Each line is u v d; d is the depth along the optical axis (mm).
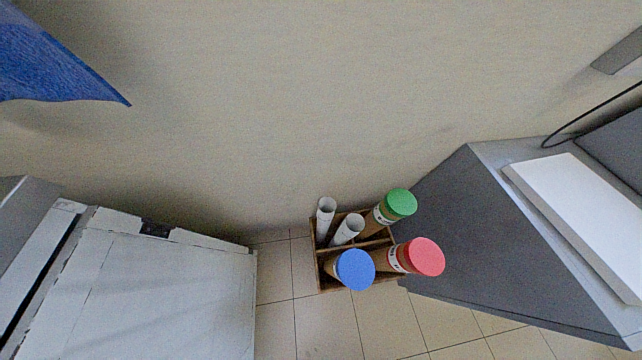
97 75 130
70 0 134
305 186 516
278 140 318
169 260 326
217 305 464
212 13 154
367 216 580
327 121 294
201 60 185
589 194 326
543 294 306
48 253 182
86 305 200
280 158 370
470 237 439
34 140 239
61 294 178
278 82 220
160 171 347
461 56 225
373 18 175
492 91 288
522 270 334
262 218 743
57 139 244
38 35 108
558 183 338
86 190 366
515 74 263
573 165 366
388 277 576
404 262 372
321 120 290
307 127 299
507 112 344
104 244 222
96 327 206
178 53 177
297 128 298
